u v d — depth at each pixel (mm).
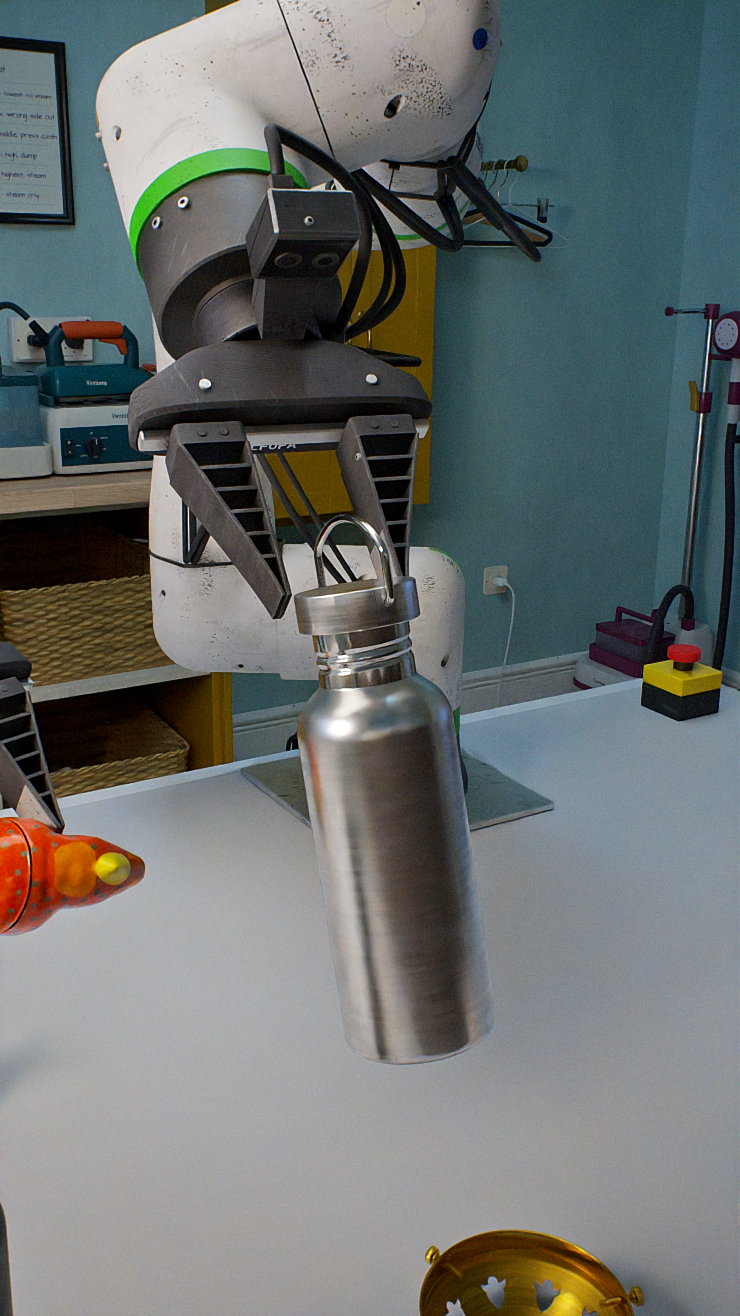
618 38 3411
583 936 1064
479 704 3753
